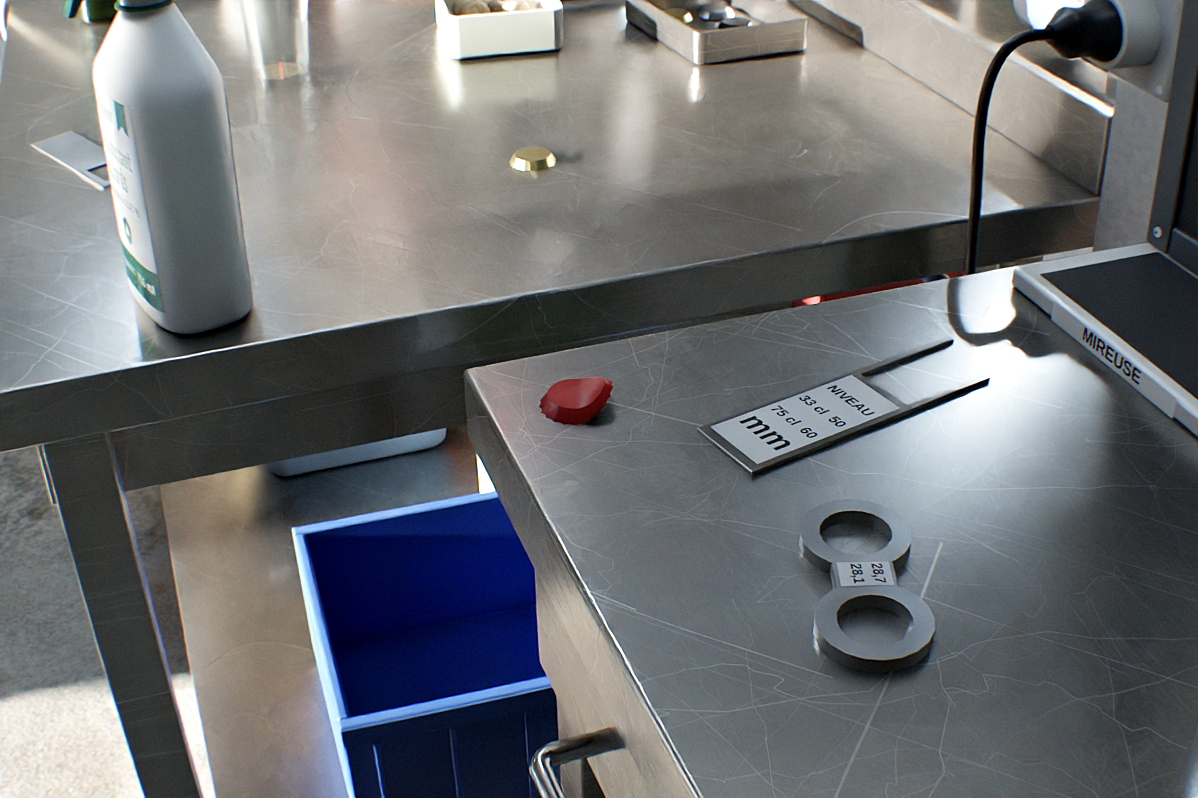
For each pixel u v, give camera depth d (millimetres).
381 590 1505
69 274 881
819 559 545
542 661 706
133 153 754
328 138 1065
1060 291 714
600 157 1023
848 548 558
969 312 720
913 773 455
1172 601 524
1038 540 559
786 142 1045
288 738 1420
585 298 862
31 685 1760
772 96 1129
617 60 1206
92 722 1706
